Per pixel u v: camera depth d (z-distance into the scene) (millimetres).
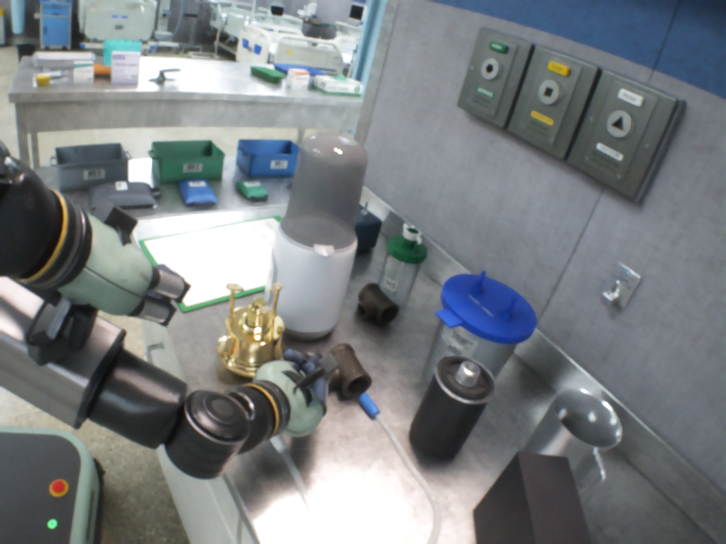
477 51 749
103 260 265
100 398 312
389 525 475
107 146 2310
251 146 2852
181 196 2292
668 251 566
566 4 627
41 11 5579
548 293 745
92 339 325
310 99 2159
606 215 640
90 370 306
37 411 1336
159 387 338
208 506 695
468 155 850
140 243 808
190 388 572
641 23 538
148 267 299
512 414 669
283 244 624
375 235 973
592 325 681
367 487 512
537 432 578
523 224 770
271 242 919
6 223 199
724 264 502
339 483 508
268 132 4369
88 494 953
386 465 545
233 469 489
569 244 700
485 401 506
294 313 661
